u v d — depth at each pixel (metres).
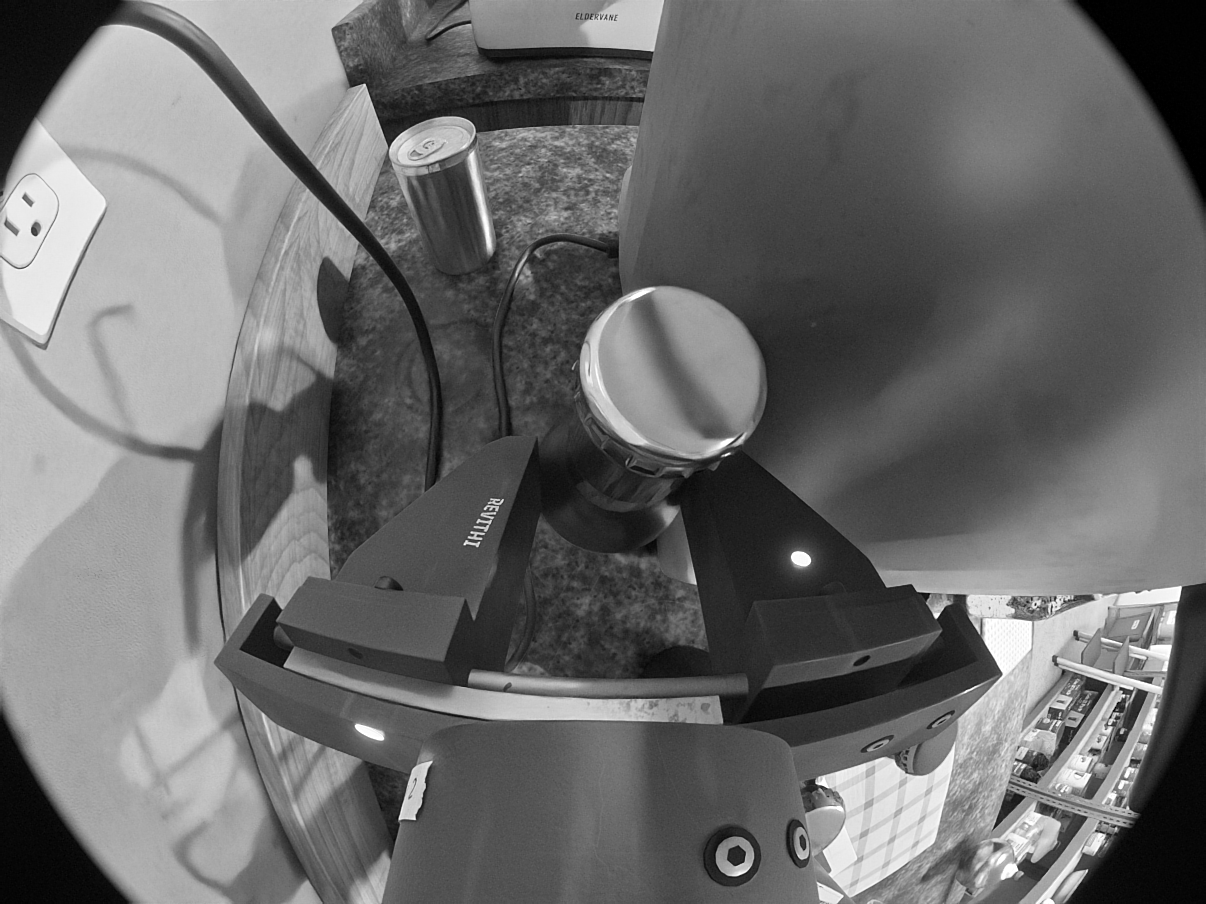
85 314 0.059
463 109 0.330
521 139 0.320
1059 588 0.050
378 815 0.174
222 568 0.134
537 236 0.290
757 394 0.053
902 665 0.052
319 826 0.115
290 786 0.113
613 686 0.058
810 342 0.071
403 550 0.079
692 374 0.053
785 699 0.054
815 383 0.076
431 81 0.273
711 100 0.059
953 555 0.072
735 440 0.052
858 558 0.075
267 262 0.173
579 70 0.292
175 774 0.063
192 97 0.075
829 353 0.068
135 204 0.071
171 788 0.055
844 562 0.074
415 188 0.186
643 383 0.052
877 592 0.058
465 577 0.073
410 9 0.274
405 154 0.176
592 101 0.347
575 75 0.298
